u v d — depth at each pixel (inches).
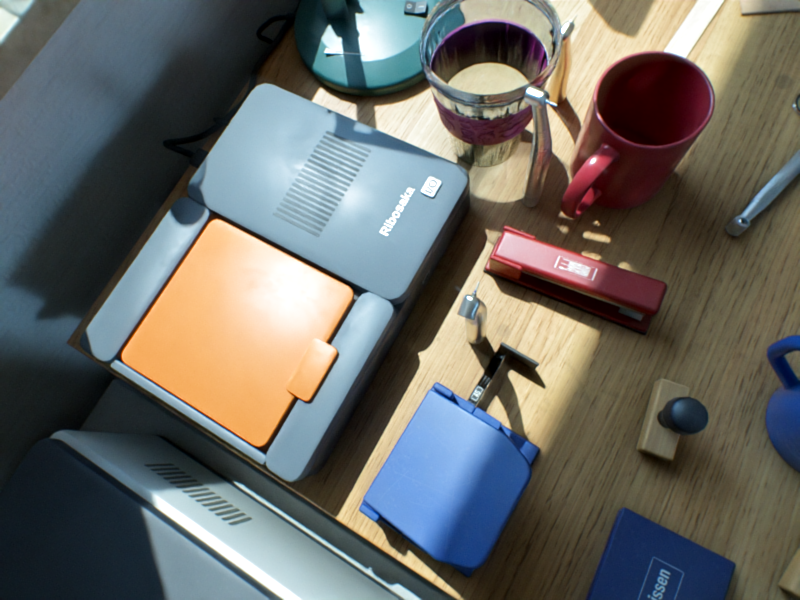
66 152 18.44
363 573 19.95
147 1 18.58
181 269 17.28
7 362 20.22
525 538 15.73
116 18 17.87
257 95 18.81
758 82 18.76
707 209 17.75
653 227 17.82
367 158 17.51
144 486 16.56
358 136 17.79
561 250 16.51
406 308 17.04
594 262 16.16
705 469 15.61
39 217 18.66
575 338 17.15
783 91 18.55
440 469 14.24
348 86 20.32
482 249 18.42
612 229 17.99
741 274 17.02
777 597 14.54
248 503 20.36
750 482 15.37
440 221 16.53
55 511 15.93
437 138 19.87
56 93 17.24
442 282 18.28
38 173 17.91
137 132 20.64
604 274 15.98
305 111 18.35
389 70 20.05
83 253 20.98
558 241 18.13
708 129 18.53
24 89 16.34
